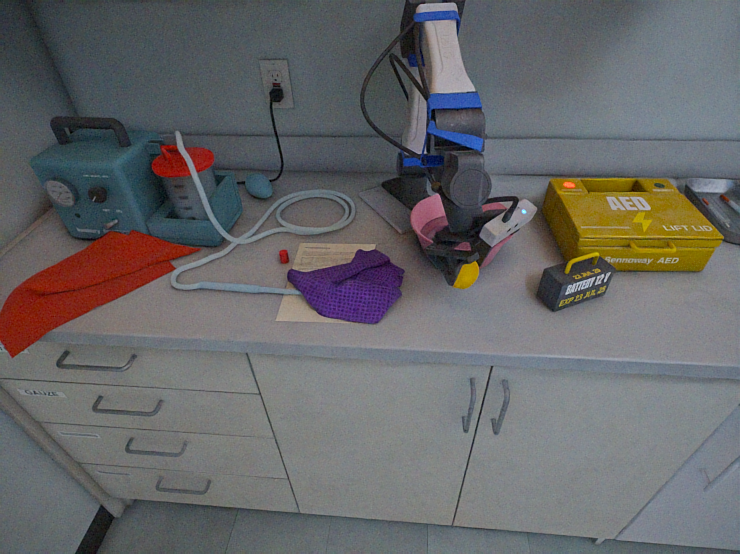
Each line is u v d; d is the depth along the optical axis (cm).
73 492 122.2
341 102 110.4
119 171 85.3
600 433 88.2
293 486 117.8
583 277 75.5
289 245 96.0
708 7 90.9
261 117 114.8
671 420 83.2
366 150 116.8
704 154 109.6
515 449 95.2
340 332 76.2
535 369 76.8
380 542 132.7
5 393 98.0
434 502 116.7
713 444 90.6
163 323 78.9
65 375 91.4
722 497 105.0
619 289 82.6
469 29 97.3
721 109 103.7
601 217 85.7
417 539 133.1
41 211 108.1
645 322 76.1
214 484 121.5
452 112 60.7
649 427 85.3
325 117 113.3
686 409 80.6
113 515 139.2
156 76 110.2
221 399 92.3
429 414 89.1
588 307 79.2
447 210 66.9
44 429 108.6
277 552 131.4
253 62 105.9
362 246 94.9
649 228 82.5
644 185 95.0
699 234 80.7
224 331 77.1
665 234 80.9
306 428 97.1
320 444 101.3
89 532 129.2
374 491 115.4
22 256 95.4
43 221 106.2
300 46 102.6
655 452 91.1
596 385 78.3
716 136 107.8
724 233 91.9
